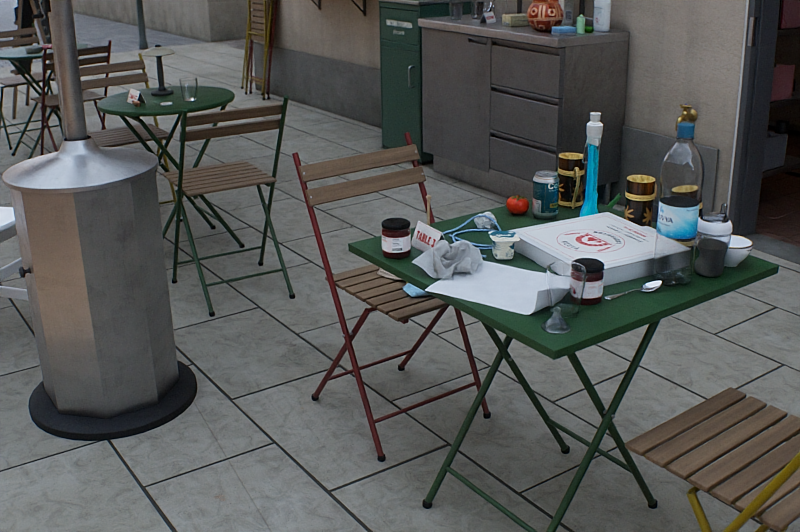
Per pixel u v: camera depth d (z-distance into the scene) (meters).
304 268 3.945
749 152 4.034
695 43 4.085
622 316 1.739
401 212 4.650
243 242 4.275
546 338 1.658
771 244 4.117
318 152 5.844
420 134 5.391
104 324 2.609
